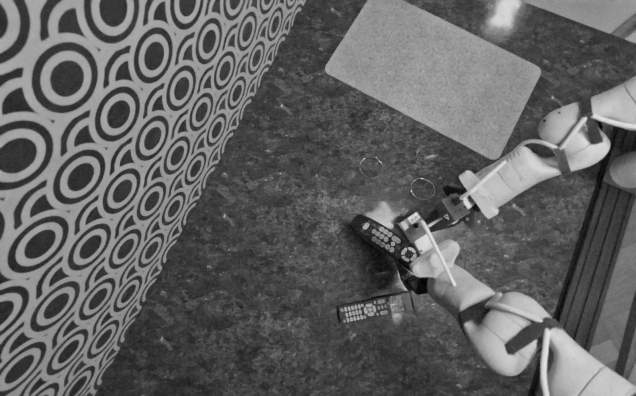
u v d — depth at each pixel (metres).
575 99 1.023
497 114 1.011
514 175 0.602
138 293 0.863
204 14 0.642
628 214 0.927
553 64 1.045
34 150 0.436
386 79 1.033
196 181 0.908
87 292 0.664
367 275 0.929
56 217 0.515
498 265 0.932
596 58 1.049
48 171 0.469
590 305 0.884
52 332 0.617
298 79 1.038
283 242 0.946
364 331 0.902
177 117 0.703
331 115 1.016
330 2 1.088
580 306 0.882
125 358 0.890
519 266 0.932
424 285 0.654
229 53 0.788
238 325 0.905
